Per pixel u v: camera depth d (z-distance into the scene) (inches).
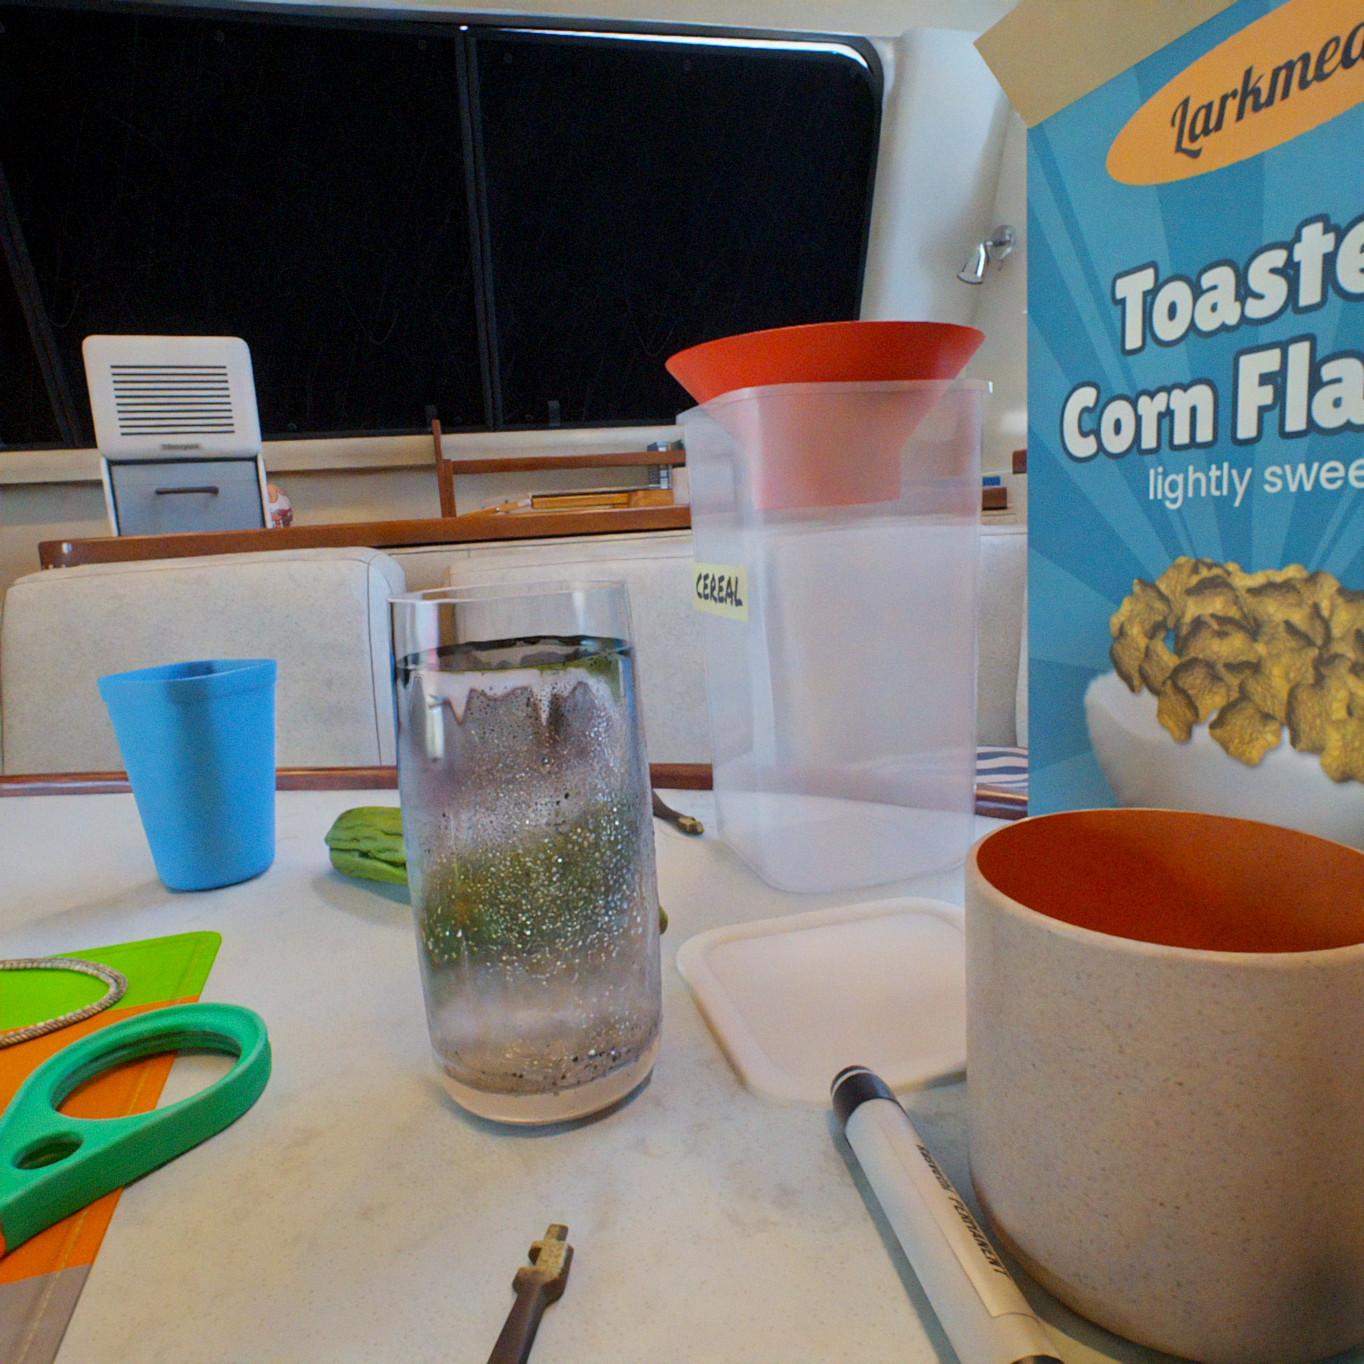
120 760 45.86
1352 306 9.10
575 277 78.20
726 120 74.94
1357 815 9.61
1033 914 6.69
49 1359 7.22
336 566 47.51
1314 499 9.67
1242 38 9.86
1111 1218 6.52
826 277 82.77
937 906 14.22
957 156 77.87
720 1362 6.91
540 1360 7.02
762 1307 7.37
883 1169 8.10
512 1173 9.08
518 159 73.07
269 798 17.72
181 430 58.47
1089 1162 6.56
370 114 69.45
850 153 78.28
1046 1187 6.87
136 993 13.16
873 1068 10.20
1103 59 11.39
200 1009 11.67
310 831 20.32
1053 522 13.33
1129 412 11.82
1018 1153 7.08
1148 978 6.10
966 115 76.45
